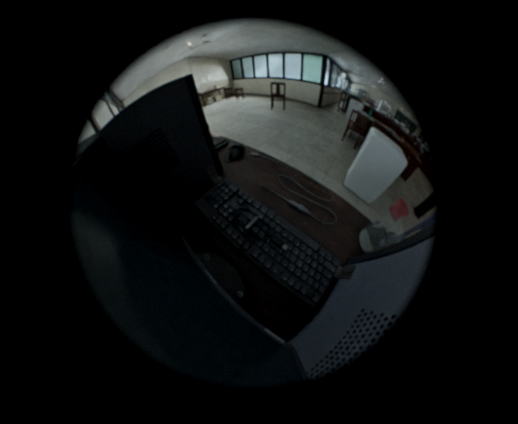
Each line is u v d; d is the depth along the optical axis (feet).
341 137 6.898
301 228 1.019
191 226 1.116
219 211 1.064
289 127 7.539
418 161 2.445
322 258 0.793
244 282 0.811
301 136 6.799
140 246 0.280
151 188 0.825
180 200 1.177
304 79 9.236
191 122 0.781
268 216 1.022
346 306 0.404
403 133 5.411
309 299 0.652
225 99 15.599
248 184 1.316
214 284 0.570
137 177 0.664
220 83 13.867
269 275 0.785
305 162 5.461
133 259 0.210
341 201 1.111
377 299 0.238
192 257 0.650
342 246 0.881
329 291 0.707
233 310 0.462
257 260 0.850
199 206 1.134
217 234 1.058
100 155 0.208
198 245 1.014
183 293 0.304
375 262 0.430
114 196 0.260
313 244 0.863
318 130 7.330
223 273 0.836
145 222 0.415
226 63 11.099
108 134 0.295
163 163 0.807
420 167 4.959
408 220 3.040
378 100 14.508
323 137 6.769
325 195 1.166
